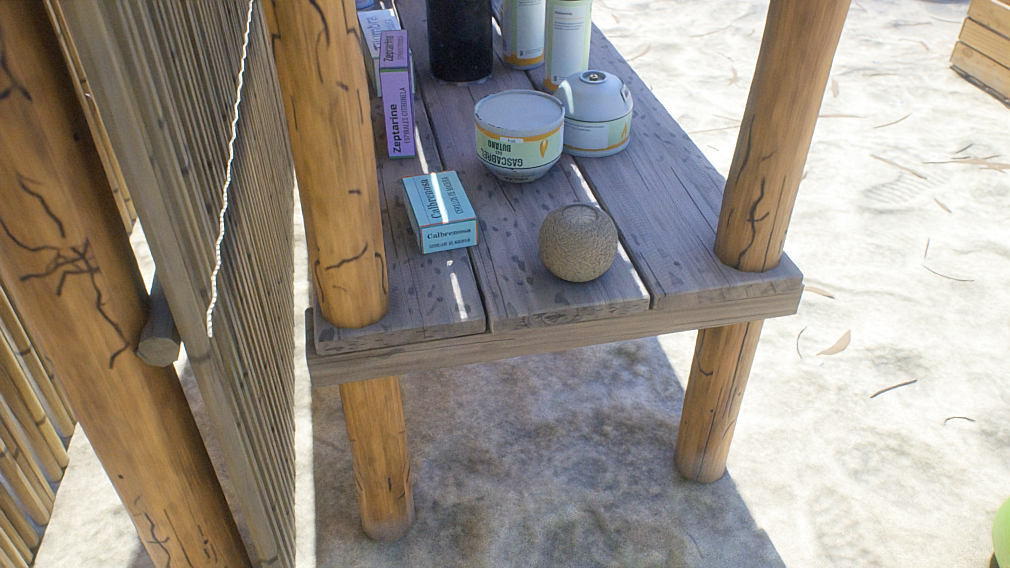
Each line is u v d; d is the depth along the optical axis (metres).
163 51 0.642
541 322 0.791
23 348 1.011
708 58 2.167
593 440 1.112
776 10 0.679
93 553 0.975
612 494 1.042
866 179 1.667
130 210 1.542
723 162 1.723
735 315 0.856
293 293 1.356
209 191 0.753
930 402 1.165
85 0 0.466
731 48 2.226
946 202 1.594
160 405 0.686
